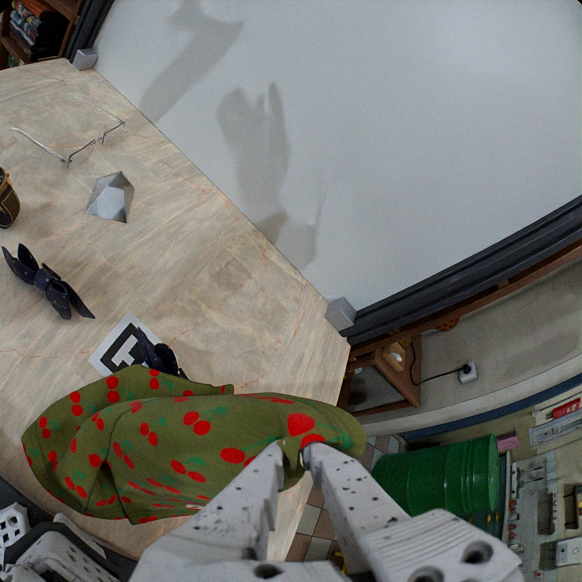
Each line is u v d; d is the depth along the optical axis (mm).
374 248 406
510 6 103
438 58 201
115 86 316
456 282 351
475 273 331
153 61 279
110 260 252
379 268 426
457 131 256
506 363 847
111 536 131
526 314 896
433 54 199
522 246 278
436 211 337
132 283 264
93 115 275
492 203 295
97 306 226
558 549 785
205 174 406
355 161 331
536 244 265
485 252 333
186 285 315
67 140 235
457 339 1147
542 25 99
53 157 216
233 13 215
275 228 437
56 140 221
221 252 374
